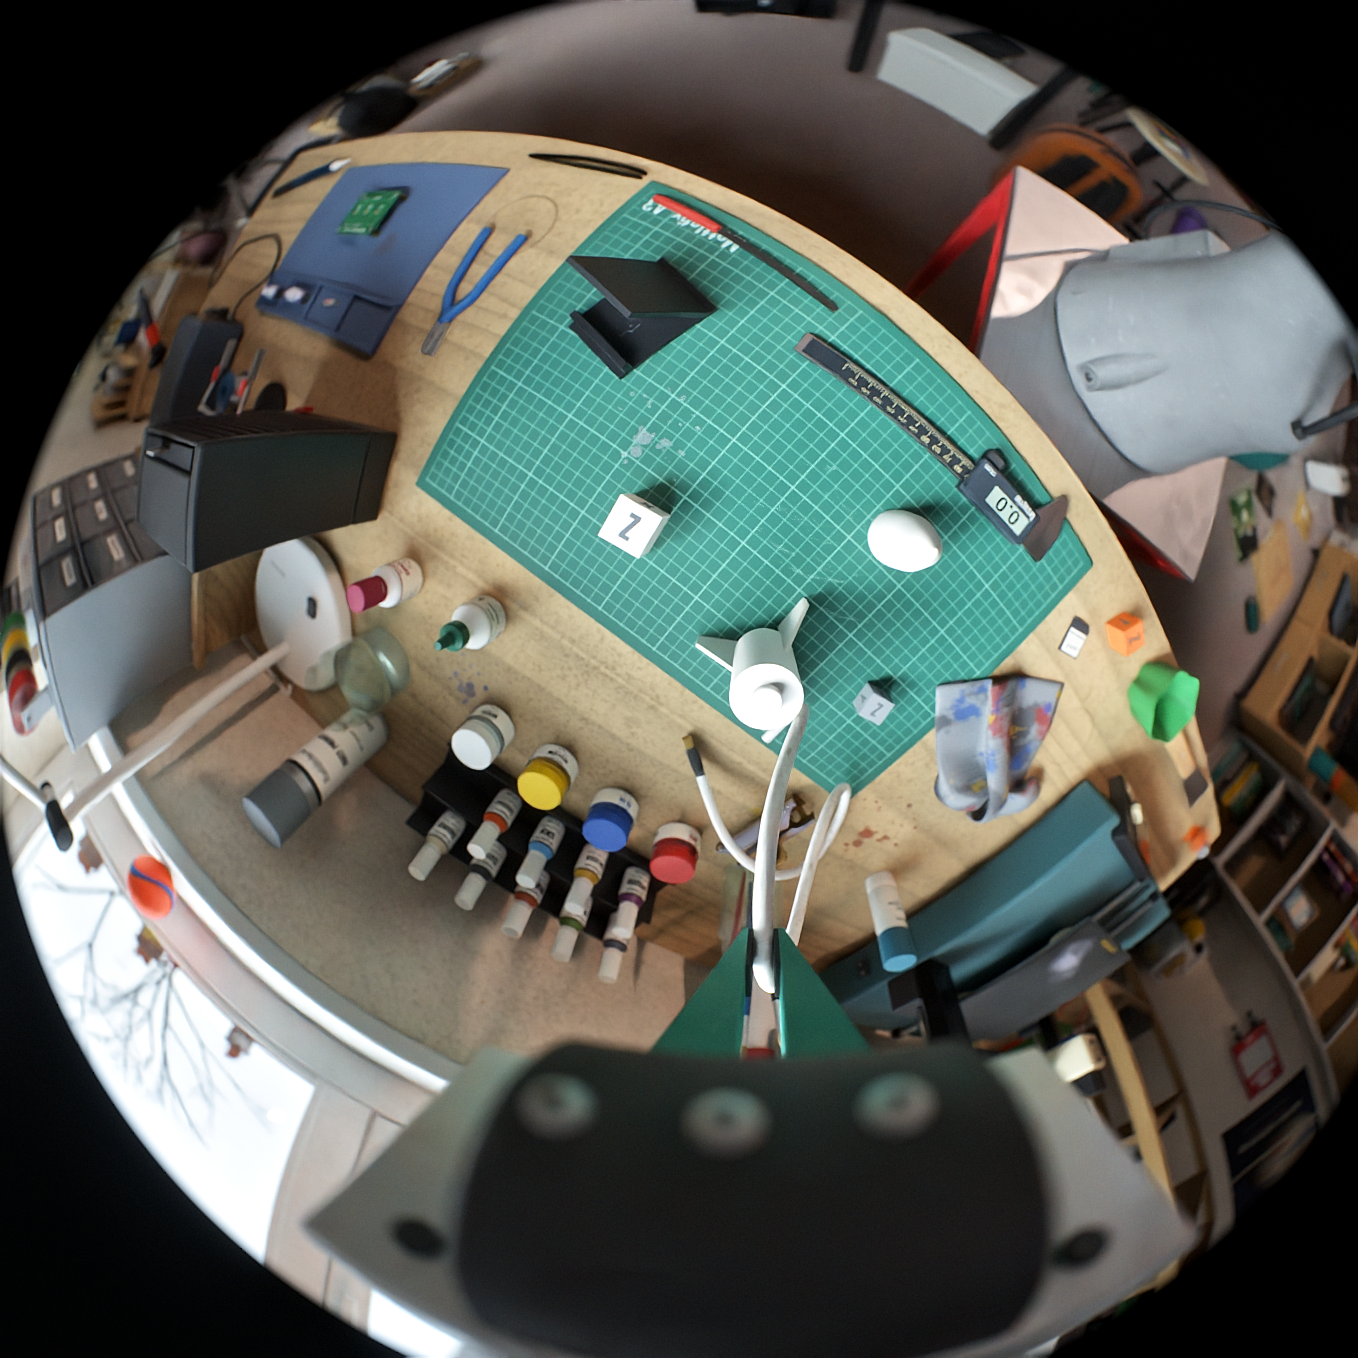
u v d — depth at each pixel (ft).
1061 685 1.046
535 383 0.773
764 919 0.515
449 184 0.421
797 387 0.773
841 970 1.534
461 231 0.537
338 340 0.627
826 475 0.859
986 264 1.964
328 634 1.003
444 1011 0.950
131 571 0.362
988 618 0.976
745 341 0.729
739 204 0.554
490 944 1.234
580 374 0.767
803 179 1.741
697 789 1.256
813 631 1.022
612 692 1.129
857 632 1.016
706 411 0.808
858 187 1.734
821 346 0.713
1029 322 0.754
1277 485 2.067
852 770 1.193
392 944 0.991
